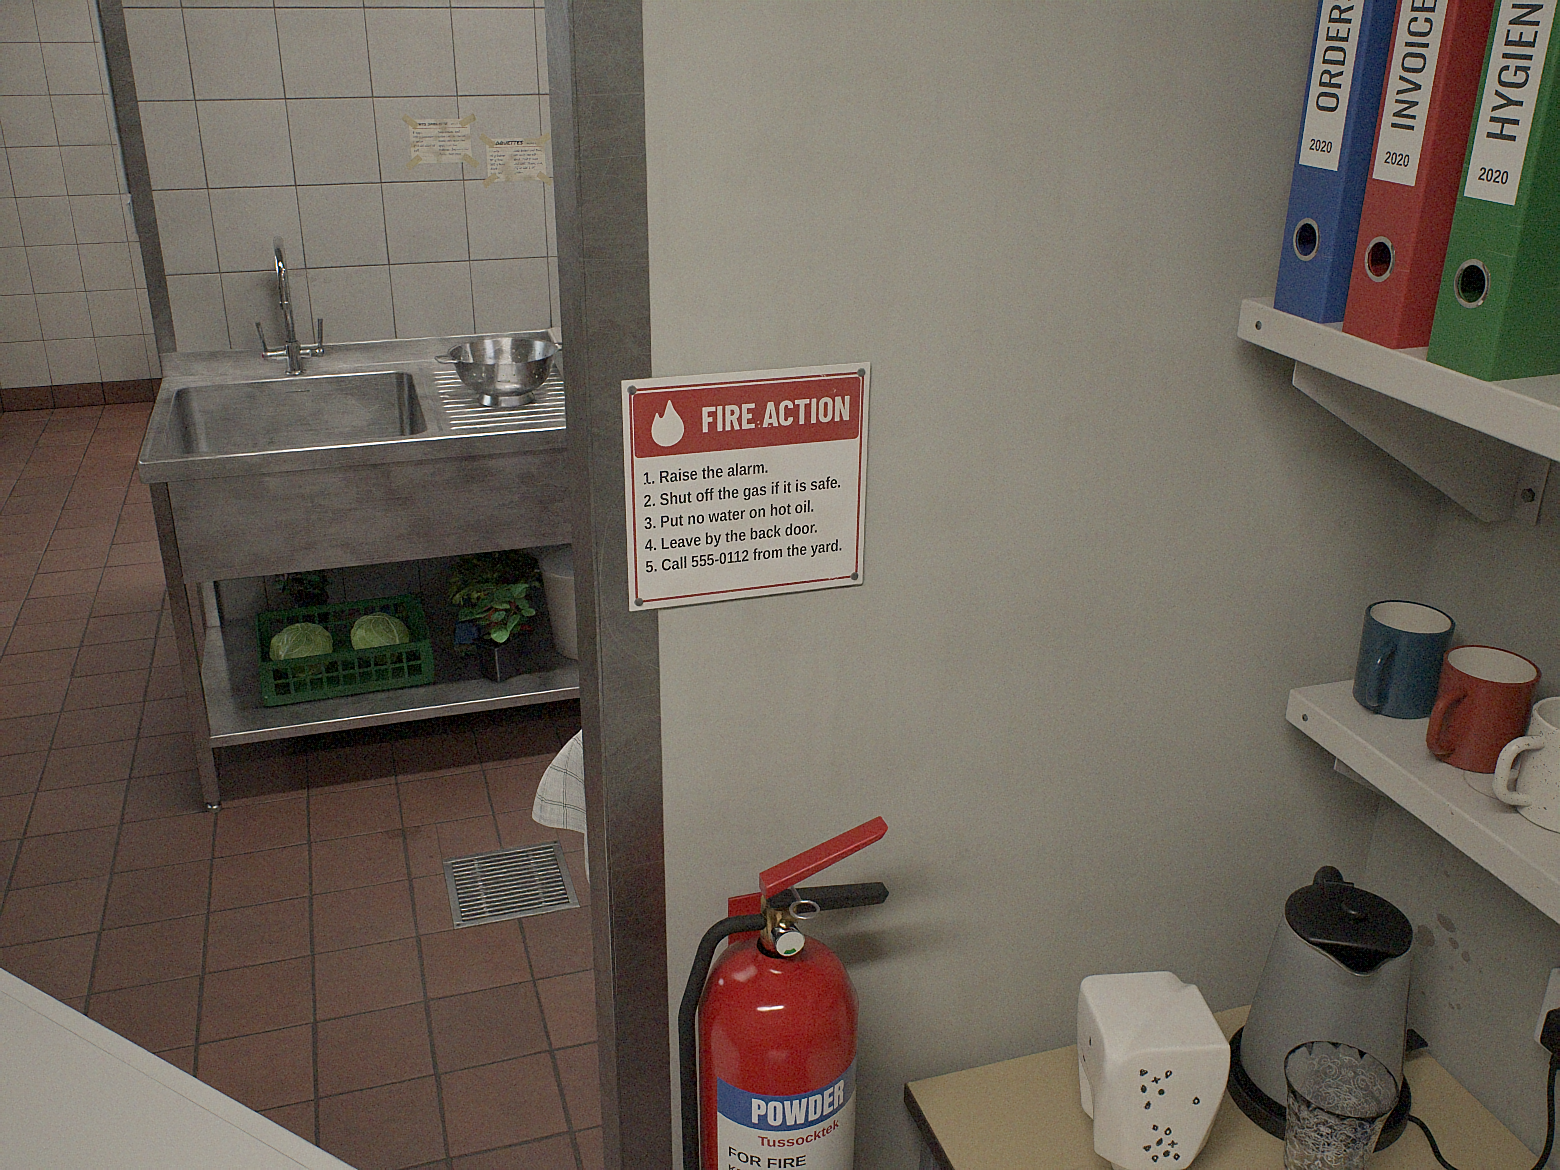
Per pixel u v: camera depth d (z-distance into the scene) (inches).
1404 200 40.73
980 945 57.70
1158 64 45.53
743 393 45.30
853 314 45.60
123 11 127.06
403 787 134.43
